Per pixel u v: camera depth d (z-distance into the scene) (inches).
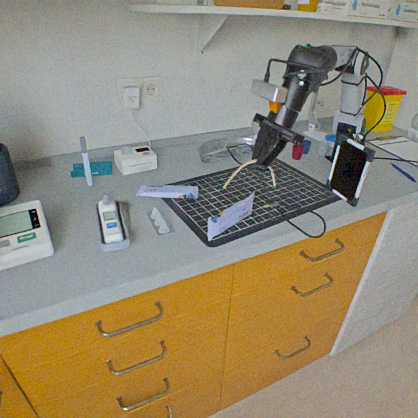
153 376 32.74
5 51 32.13
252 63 46.10
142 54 38.74
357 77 33.47
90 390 29.25
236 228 29.48
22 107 35.55
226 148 41.57
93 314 24.69
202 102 45.65
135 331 27.95
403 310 61.80
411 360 56.61
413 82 54.99
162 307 26.82
